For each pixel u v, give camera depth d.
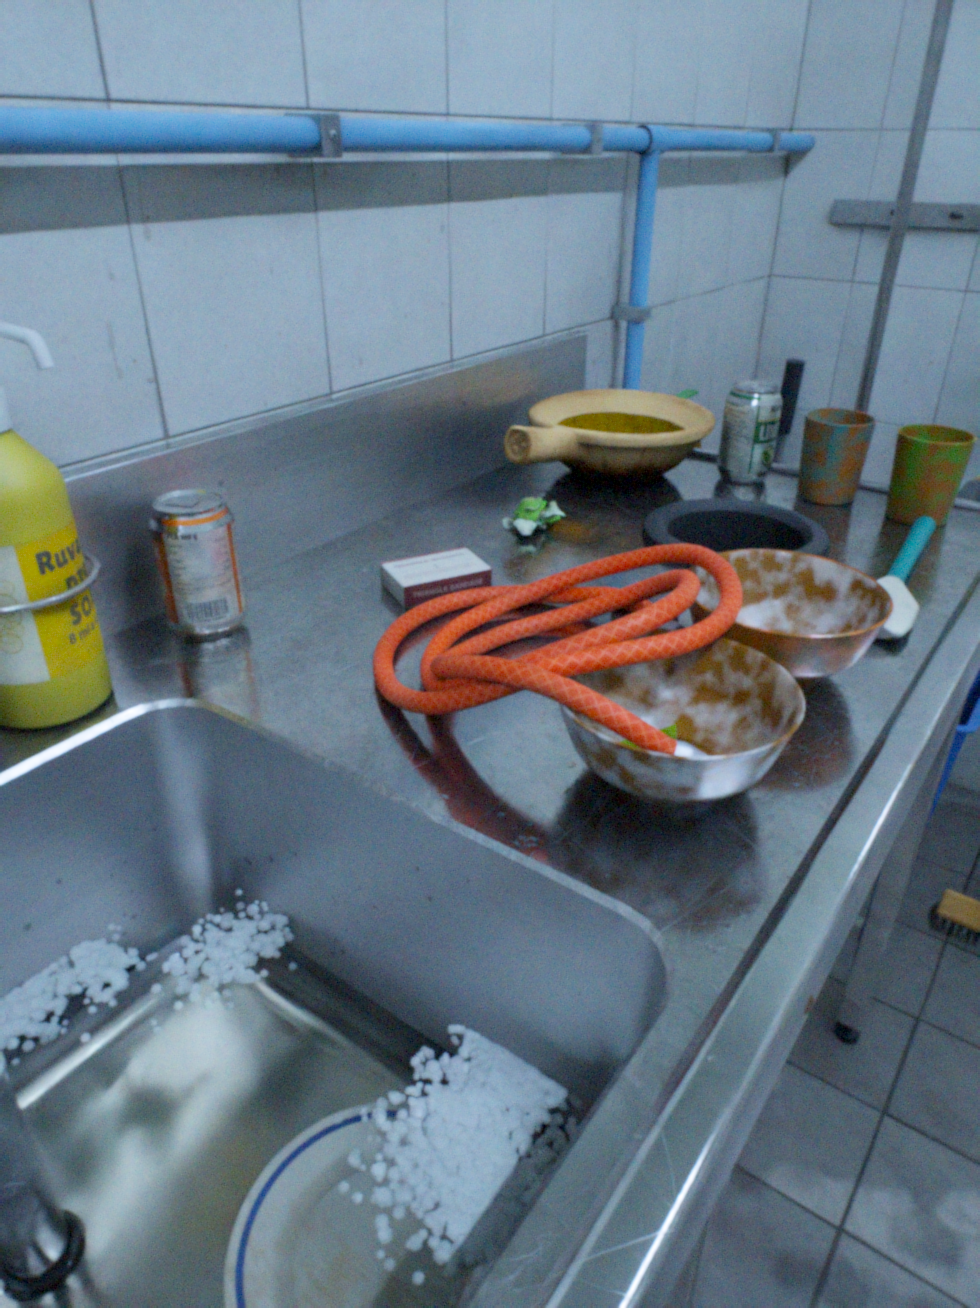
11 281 0.639
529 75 1.026
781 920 0.475
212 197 0.747
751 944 0.470
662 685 0.638
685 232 1.444
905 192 1.409
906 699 0.669
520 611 0.806
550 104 1.072
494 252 1.067
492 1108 0.549
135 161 0.686
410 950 0.630
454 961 0.604
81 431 0.714
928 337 1.667
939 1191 1.211
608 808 0.567
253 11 0.728
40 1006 0.611
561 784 0.588
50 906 0.648
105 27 0.640
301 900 0.694
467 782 0.589
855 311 1.723
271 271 0.817
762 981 0.440
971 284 1.595
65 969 0.642
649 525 0.954
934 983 1.513
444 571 0.826
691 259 1.489
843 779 0.594
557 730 0.642
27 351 0.662
